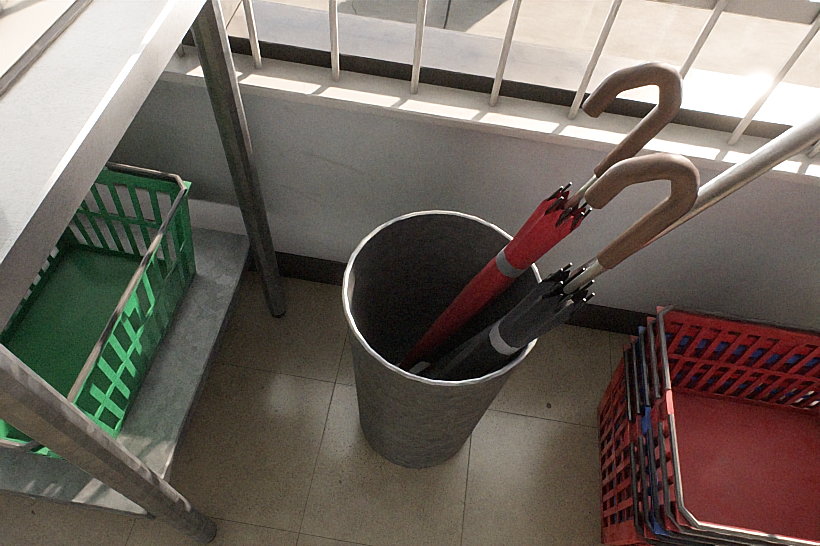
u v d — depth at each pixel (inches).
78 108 17.24
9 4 19.42
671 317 37.51
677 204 19.61
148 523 41.84
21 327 38.34
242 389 47.88
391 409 34.43
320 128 37.92
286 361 49.53
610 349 52.51
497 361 30.41
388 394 32.49
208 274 41.83
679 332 38.65
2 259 14.34
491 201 41.32
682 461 41.34
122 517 41.93
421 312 43.71
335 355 50.18
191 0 21.85
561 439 47.55
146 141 41.56
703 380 42.59
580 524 44.01
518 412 48.56
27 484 33.24
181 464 44.26
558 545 43.08
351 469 44.99
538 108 36.04
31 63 18.13
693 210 23.02
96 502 32.99
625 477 39.90
